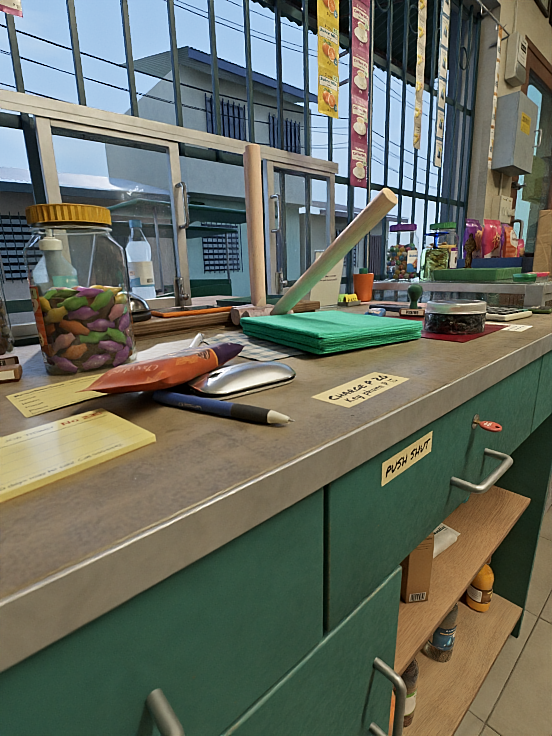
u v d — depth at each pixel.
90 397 0.343
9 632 0.135
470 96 1.704
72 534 0.166
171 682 0.198
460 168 1.711
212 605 0.208
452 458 0.407
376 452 0.286
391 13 1.218
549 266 1.151
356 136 0.982
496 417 0.484
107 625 0.168
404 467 0.333
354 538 0.298
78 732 0.167
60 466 0.215
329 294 1.009
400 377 0.379
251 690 0.245
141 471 0.218
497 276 0.991
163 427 0.278
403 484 0.339
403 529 0.356
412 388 0.345
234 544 0.212
